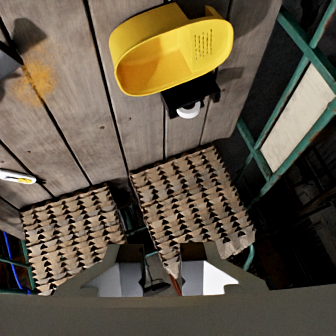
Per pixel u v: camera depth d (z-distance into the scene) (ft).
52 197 3.131
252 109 7.551
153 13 1.514
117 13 1.504
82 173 2.919
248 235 2.909
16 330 0.200
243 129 3.166
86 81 1.861
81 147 2.505
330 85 1.723
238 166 11.262
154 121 2.581
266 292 0.245
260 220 19.008
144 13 1.527
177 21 1.455
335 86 1.685
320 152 12.092
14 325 0.205
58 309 0.225
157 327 0.208
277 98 7.518
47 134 2.177
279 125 2.556
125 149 2.819
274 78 6.588
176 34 1.781
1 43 1.285
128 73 1.808
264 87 6.786
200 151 3.417
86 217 3.812
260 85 6.643
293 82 2.093
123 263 0.354
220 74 2.326
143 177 3.183
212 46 1.675
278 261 14.997
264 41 2.146
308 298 0.228
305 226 15.108
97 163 2.851
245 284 0.294
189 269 0.357
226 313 0.219
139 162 3.173
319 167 12.469
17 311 0.220
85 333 0.201
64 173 2.782
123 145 2.741
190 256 0.364
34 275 2.804
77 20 1.448
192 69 1.796
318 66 1.764
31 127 2.036
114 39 1.541
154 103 2.350
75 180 2.990
